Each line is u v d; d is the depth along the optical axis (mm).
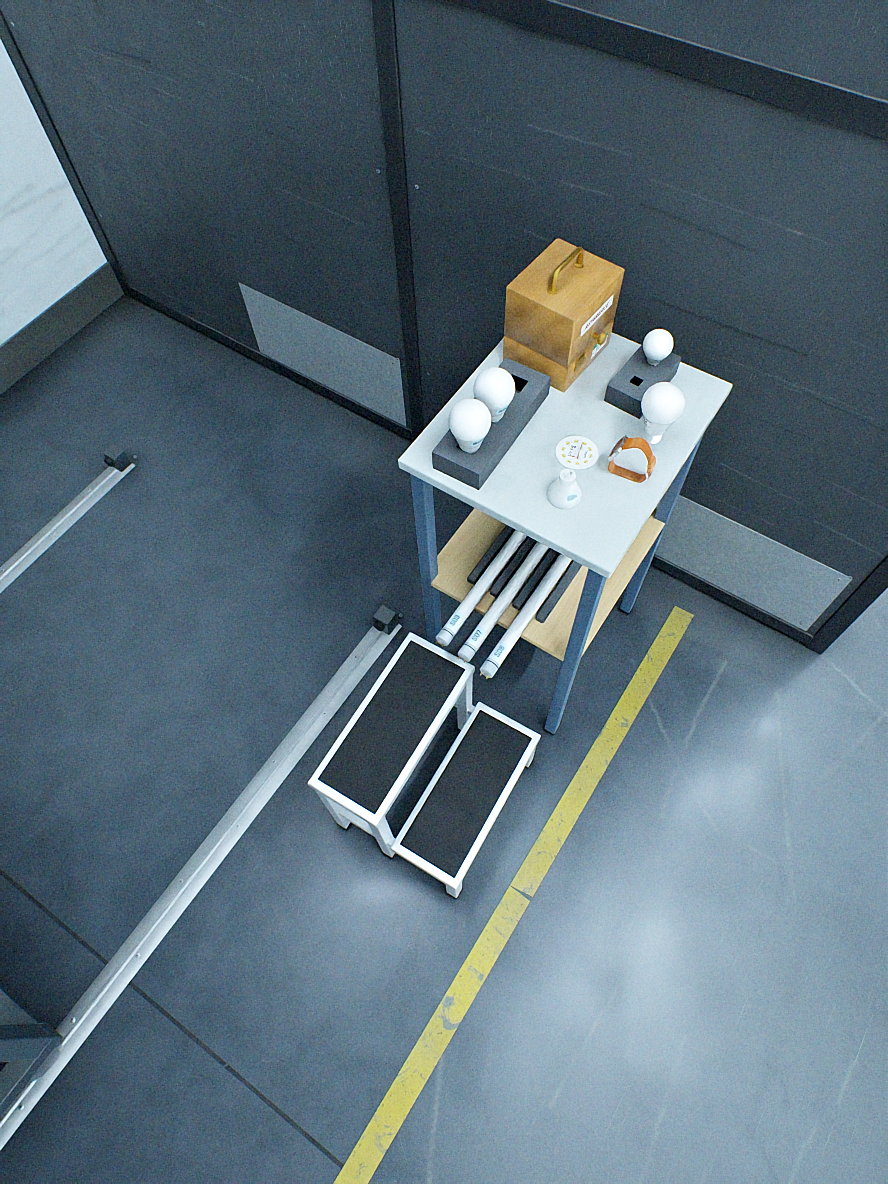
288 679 1807
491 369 1082
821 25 904
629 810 1646
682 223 1192
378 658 1828
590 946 1521
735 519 1631
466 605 1413
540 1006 1473
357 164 1481
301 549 1980
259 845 1627
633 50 1037
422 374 1875
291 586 1928
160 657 1841
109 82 1715
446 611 1885
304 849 1621
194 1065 1438
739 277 1206
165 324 2385
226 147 1658
